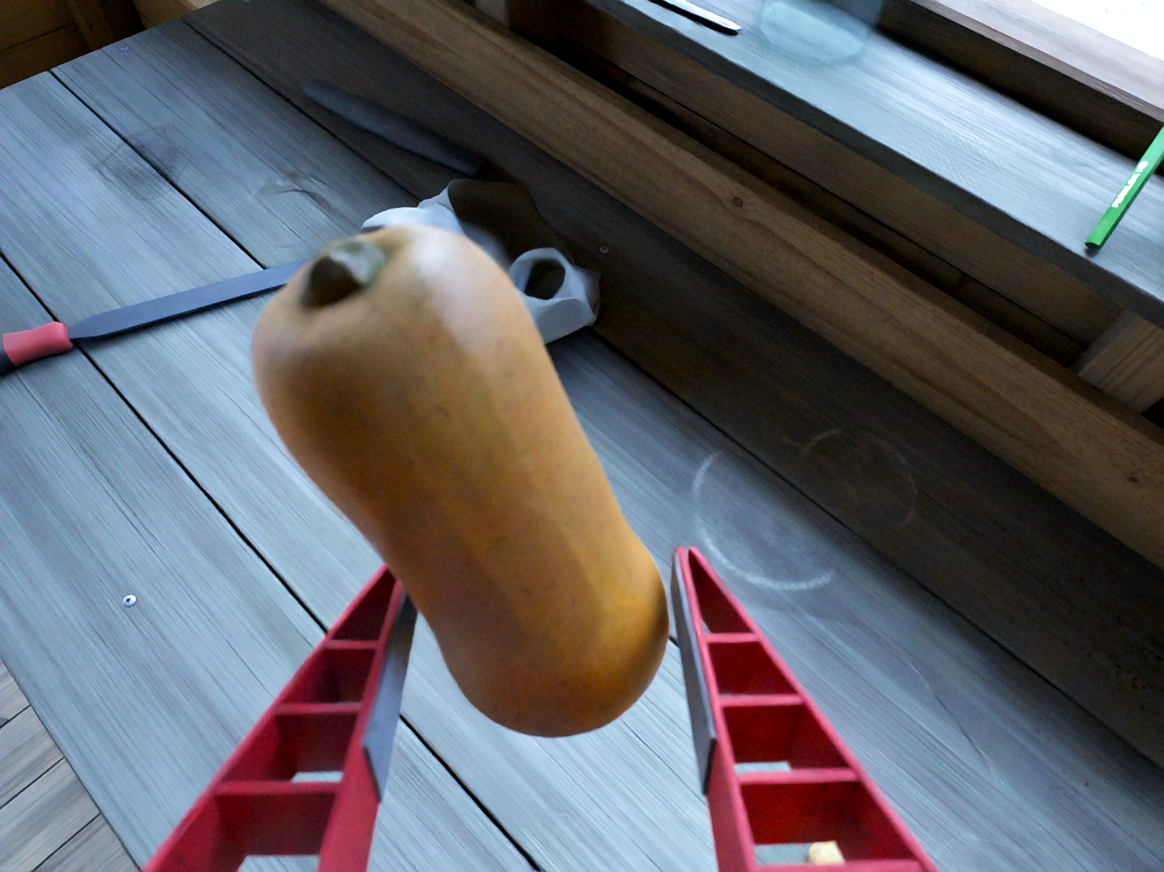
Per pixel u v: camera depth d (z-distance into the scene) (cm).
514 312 12.0
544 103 66.9
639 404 56.1
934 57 45.3
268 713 13.5
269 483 50.8
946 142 40.7
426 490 11.9
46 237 61.9
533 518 13.2
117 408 53.3
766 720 14.0
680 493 52.2
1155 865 41.1
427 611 15.0
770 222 56.8
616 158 64.7
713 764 13.5
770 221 56.8
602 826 40.8
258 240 63.0
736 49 44.5
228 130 70.5
